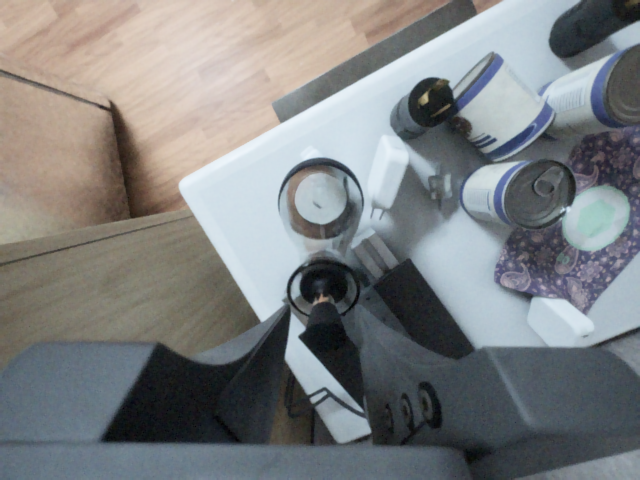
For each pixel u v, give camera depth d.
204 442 0.051
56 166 0.869
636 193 0.367
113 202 1.104
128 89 1.114
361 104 0.339
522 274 0.381
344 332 0.111
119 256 0.327
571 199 0.274
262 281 0.397
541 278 0.387
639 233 0.380
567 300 0.389
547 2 0.314
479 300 0.406
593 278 0.397
